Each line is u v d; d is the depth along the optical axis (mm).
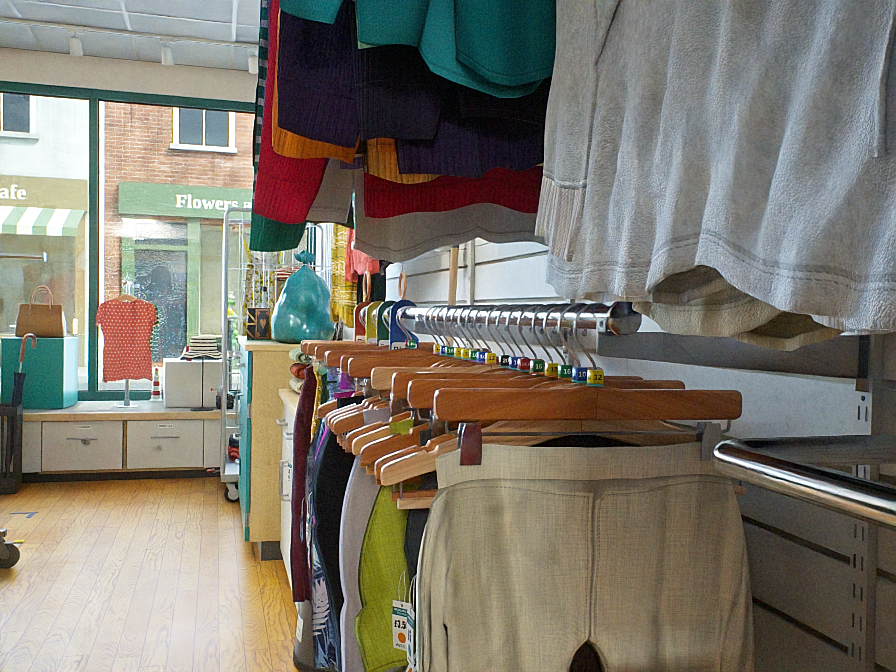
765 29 466
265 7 1400
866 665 947
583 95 685
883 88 378
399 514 1075
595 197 652
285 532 3433
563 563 911
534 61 868
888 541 931
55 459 5330
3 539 3597
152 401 6037
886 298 378
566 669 911
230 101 6237
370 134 919
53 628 2948
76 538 4083
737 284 477
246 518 3730
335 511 1439
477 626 884
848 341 942
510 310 1155
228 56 5902
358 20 835
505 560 892
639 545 932
